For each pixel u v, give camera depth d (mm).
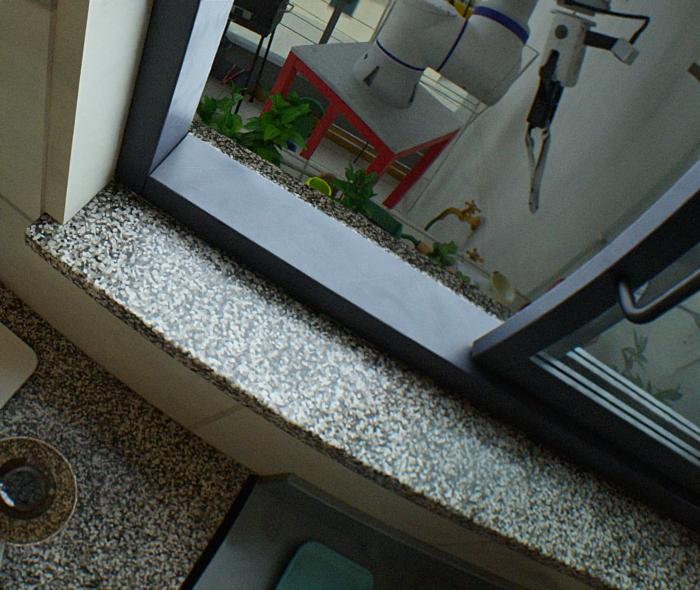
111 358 392
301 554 263
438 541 204
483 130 1339
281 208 314
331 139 2191
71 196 298
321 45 1131
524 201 861
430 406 214
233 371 240
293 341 258
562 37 373
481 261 905
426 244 612
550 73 384
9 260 425
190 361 250
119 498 317
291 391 229
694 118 331
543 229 719
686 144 339
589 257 514
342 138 2037
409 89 916
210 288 287
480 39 740
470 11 1130
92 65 225
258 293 286
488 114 1348
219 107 502
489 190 1095
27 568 255
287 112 473
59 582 248
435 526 198
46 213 322
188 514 307
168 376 331
